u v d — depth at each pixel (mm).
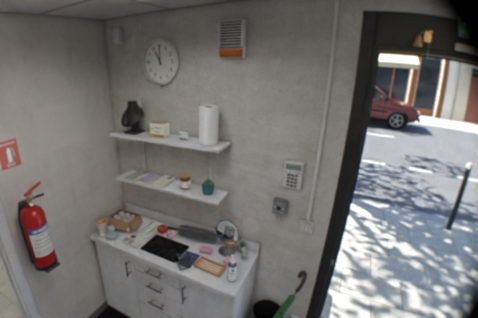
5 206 1538
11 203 1569
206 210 1991
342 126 1350
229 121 1665
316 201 1550
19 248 1657
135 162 2207
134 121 1867
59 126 1764
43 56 1571
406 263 2841
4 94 1421
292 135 1498
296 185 1557
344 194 1450
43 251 1630
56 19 1587
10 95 1451
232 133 1681
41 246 1614
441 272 2638
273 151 1585
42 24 1519
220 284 1606
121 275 2114
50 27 1566
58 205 1865
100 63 1952
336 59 1262
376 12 1101
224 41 1483
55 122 1733
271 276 1888
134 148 2160
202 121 1579
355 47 1201
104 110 2070
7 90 1430
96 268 2296
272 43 1390
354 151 1354
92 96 1949
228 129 1686
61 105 1747
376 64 1180
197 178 1936
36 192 1703
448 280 2511
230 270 1584
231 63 1539
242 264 1761
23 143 1572
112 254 2078
